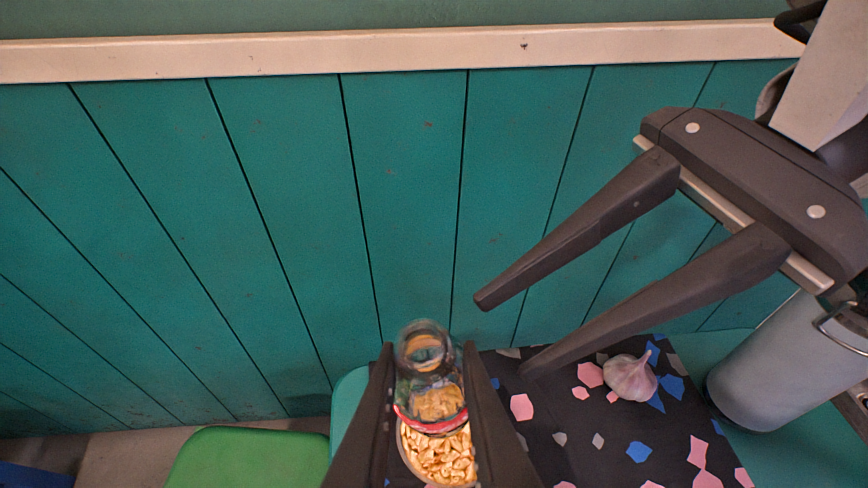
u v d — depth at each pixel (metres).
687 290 0.177
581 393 0.488
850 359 0.330
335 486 0.104
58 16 0.409
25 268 0.652
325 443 0.705
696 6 0.445
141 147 0.510
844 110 0.157
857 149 0.175
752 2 0.446
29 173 0.526
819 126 0.169
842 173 0.179
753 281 0.183
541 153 0.560
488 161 0.564
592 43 0.448
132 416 1.090
